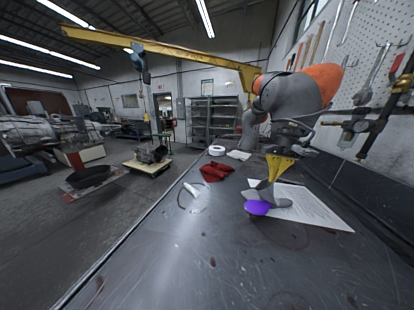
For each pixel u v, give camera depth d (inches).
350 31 20.11
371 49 16.31
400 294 6.81
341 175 19.19
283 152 10.81
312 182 20.06
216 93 120.60
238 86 109.93
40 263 28.21
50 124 33.07
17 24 101.44
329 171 21.77
